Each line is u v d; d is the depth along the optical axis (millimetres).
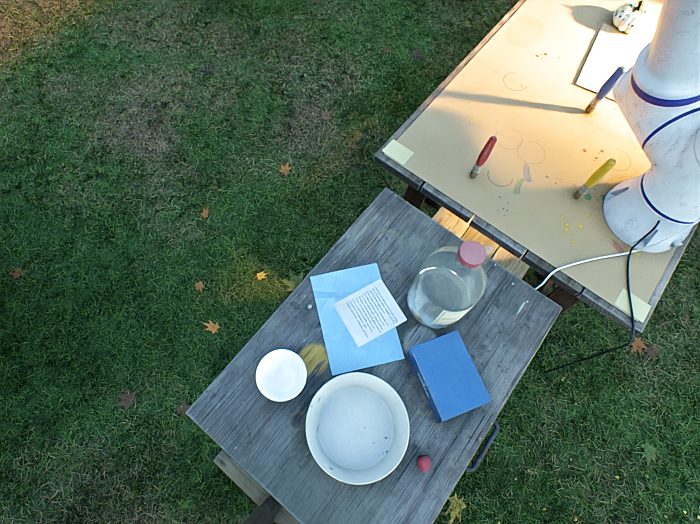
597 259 1063
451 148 1181
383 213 1003
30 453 1516
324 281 931
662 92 884
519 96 1262
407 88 2231
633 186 1047
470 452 808
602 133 1218
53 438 1534
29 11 2361
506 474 1539
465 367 819
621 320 1008
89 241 1835
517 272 1473
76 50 2258
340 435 808
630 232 1057
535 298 932
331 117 2145
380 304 914
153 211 1901
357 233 980
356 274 940
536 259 1059
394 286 933
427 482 785
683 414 1638
